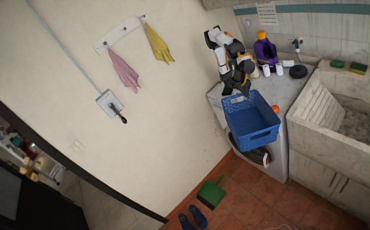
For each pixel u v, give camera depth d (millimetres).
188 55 1154
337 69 841
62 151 865
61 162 866
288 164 1235
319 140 710
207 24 1152
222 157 1779
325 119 855
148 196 1366
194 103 1325
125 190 1213
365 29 623
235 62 783
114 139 1043
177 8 987
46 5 597
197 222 1444
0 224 880
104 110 900
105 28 802
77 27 720
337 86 866
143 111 1102
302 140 818
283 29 1034
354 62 770
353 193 772
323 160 777
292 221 1145
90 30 762
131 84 934
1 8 485
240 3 828
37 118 736
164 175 1391
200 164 1608
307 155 868
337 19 711
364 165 557
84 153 951
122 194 1202
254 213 1334
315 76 892
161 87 1120
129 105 1033
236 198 1502
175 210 1622
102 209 2090
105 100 885
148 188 1337
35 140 746
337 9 675
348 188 776
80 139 913
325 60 933
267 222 1233
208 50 1235
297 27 943
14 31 552
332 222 985
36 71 671
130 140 1113
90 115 909
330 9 704
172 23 1007
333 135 632
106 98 885
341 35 751
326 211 1059
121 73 893
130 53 930
